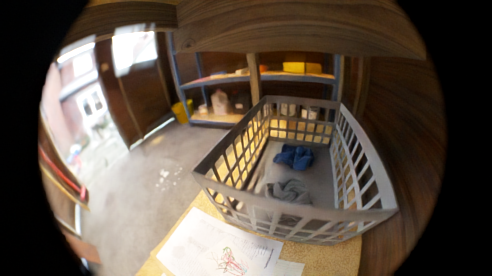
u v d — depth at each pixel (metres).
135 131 1.289
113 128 2.395
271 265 0.157
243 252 0.195
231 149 0.997
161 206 0.566
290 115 1.077
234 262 0.172
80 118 2.164
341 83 0.426
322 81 0.632
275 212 0.128
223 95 1.313
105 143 1.650
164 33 1.237
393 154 0.160
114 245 0.230
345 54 0.301
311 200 0.261
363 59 0.254
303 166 0.342
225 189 0.141
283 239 0.210
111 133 2.208
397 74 0.115
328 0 0.062
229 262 0.172
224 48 0.308
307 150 0.432
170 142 1.225
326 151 0.436
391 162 0.163
